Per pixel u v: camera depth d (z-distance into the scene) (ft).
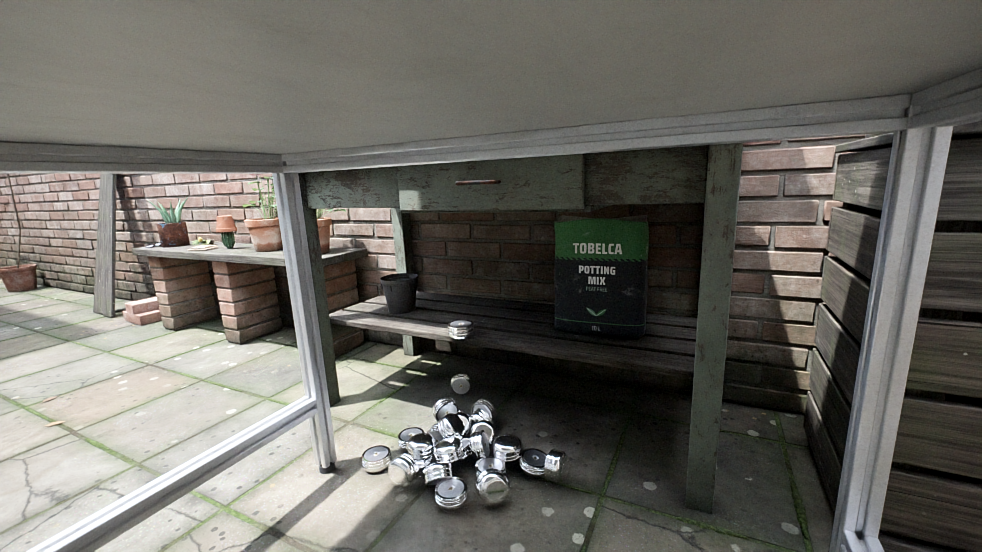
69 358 6.598
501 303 5.047
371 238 6.329
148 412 4.844
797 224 3.942
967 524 2.083
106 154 2.174
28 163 1.925
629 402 4.625
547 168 3.070
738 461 3.605
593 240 3.685
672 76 1.166
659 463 3.622
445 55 0.891
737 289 4.267
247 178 7.302
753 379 4.375
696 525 2.969
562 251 3.814
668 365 3.214
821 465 3.236
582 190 2.996
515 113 1.684
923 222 1.662
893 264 1.728
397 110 1.509
